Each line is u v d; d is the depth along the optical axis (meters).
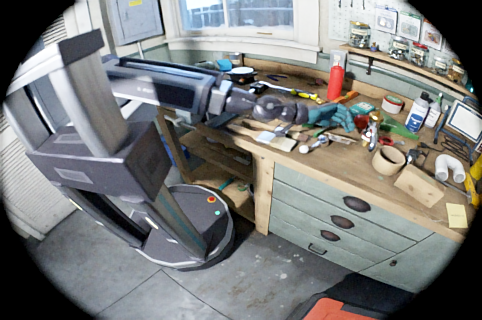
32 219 1.052
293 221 0.905
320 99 0.792
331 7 0.640
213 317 0.826
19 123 0.338
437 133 0.600
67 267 0.981
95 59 0.268
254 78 1.041
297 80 1.003
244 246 1.215
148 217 0.523
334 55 0.812
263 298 0.922
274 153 0.593
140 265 1.095
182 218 0.684
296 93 0.842
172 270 1.082
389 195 0.441
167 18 1.247
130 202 0.464
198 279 1.038
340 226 0.659
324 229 0.789
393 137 0.616
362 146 0.590
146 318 0.778
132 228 0.912
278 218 0.983
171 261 0.917
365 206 0.543
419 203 0.403
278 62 1.059
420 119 0.578
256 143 0.627
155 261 0.914
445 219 0.344
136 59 0.446
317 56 0.901
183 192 1.277
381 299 0.764
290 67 1.028
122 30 1.074
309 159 0.563
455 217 0.333
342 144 0.602
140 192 0.435
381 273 0.744
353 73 0.848
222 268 1.098
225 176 1.483
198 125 0.748
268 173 0.770
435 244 0.427
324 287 0.932
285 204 0.847
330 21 0.701
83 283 0.905
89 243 1.190
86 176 0.425
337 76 0.736
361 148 0.583
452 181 0.431
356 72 0.834
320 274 1.008
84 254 1.106
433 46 0.453
